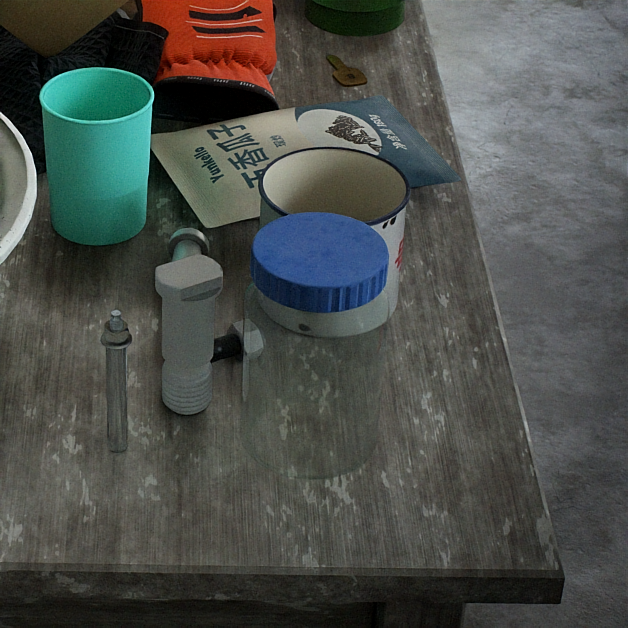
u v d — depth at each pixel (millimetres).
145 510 1004
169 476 1028
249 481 1024
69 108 1237
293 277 960
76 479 1026
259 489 1018
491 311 1159
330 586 969
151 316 1158
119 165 1191
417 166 1265
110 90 1235
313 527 991
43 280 1192
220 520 997
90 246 1226
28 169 1093
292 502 1008
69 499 1012
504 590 966
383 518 997
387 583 966
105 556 974
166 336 1046
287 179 1164
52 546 980
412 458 1039
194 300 1019
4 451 1047
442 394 1088
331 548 977
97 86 1235
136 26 1409
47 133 1198
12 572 971
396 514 999
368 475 1027
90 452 1046
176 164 1281
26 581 974
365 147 1273
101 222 1214
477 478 1024
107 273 1199
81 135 1176
